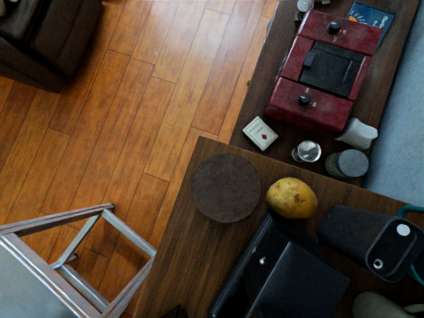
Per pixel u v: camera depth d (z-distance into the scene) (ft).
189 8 4.691
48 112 4.731
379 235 0.845
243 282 1.213
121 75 4.660
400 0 2.183
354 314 1.168
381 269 0.842
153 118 4.458
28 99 4.822
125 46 4.738
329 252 1.248
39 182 4.544
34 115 4.756
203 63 4.496
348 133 1.869
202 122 4.338
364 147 1.875
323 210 1.280
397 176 1.721
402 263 0.826
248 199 1.029
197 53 4.539
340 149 2.062
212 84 4.417
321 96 1.804
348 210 1.114
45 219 2.662
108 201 4.335
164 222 4.165
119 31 4.801
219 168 1.062
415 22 2.207
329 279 0.891
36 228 2.489
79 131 4.597
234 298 1.208
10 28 3.226
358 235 0.939
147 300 1.320
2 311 1.931
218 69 4.444
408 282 1.192
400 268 0.825
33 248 4.374
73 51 4.162
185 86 4.473
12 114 4.814
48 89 4.186
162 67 4.582
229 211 1.031
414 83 1.906
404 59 2.153
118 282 4.113
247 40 4.458
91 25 4.384
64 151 4.574
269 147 2.135
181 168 4.264
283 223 1.234
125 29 4.792
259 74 2.240
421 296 1.174
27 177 4.586
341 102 1.781
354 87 1.785
